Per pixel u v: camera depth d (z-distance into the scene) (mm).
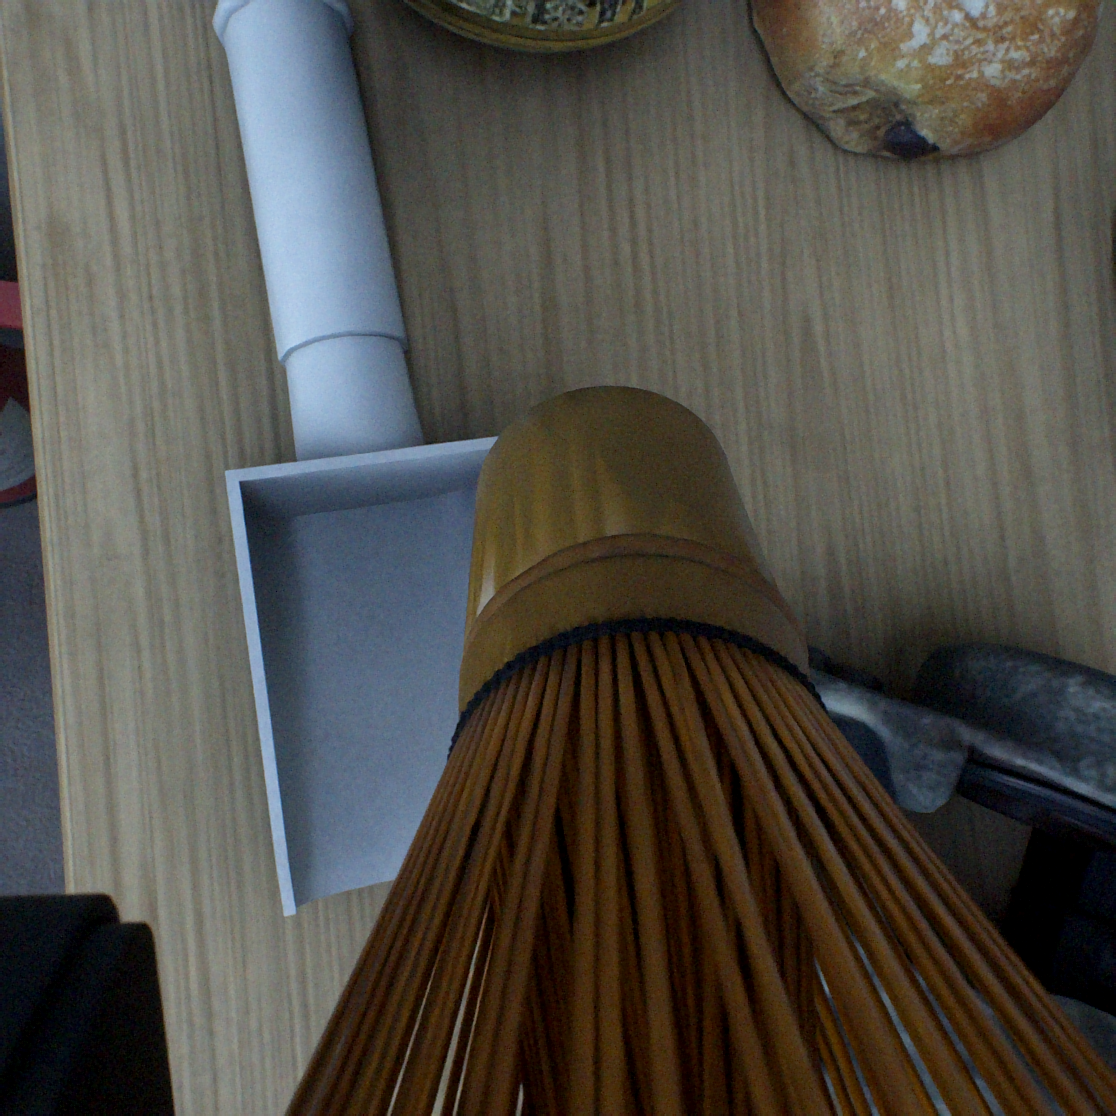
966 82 312
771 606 95
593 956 52
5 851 1075
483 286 316
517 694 83
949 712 285
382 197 311
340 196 272
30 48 291
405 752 292
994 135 330
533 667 85
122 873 284
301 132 273
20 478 991
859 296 346
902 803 271
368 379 266
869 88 318
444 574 303
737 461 332
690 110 335
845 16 306
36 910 53
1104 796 262
